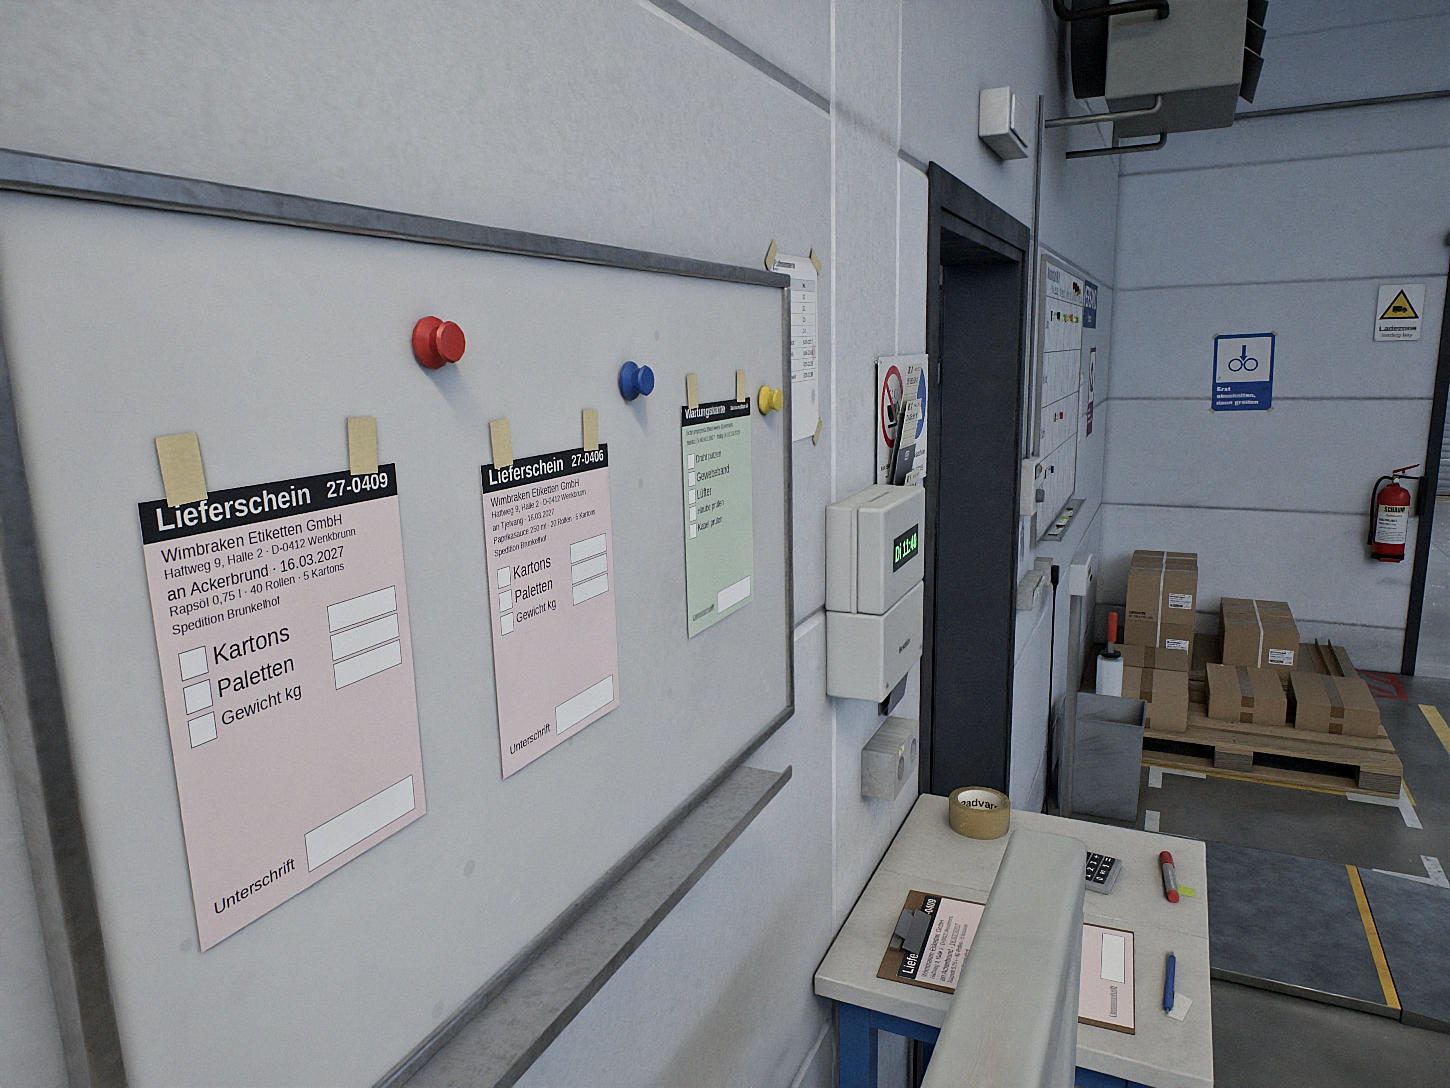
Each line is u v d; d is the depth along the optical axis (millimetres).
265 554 462
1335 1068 2472
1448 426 11000
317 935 508
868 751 1470
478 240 580
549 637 679
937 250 1684
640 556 792
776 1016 1208
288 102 481
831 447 1275
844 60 1215
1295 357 5257
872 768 1473
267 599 465
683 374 840
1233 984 2802
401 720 552
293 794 486
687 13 847
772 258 1041
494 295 605
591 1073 807
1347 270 5085
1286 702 4248
